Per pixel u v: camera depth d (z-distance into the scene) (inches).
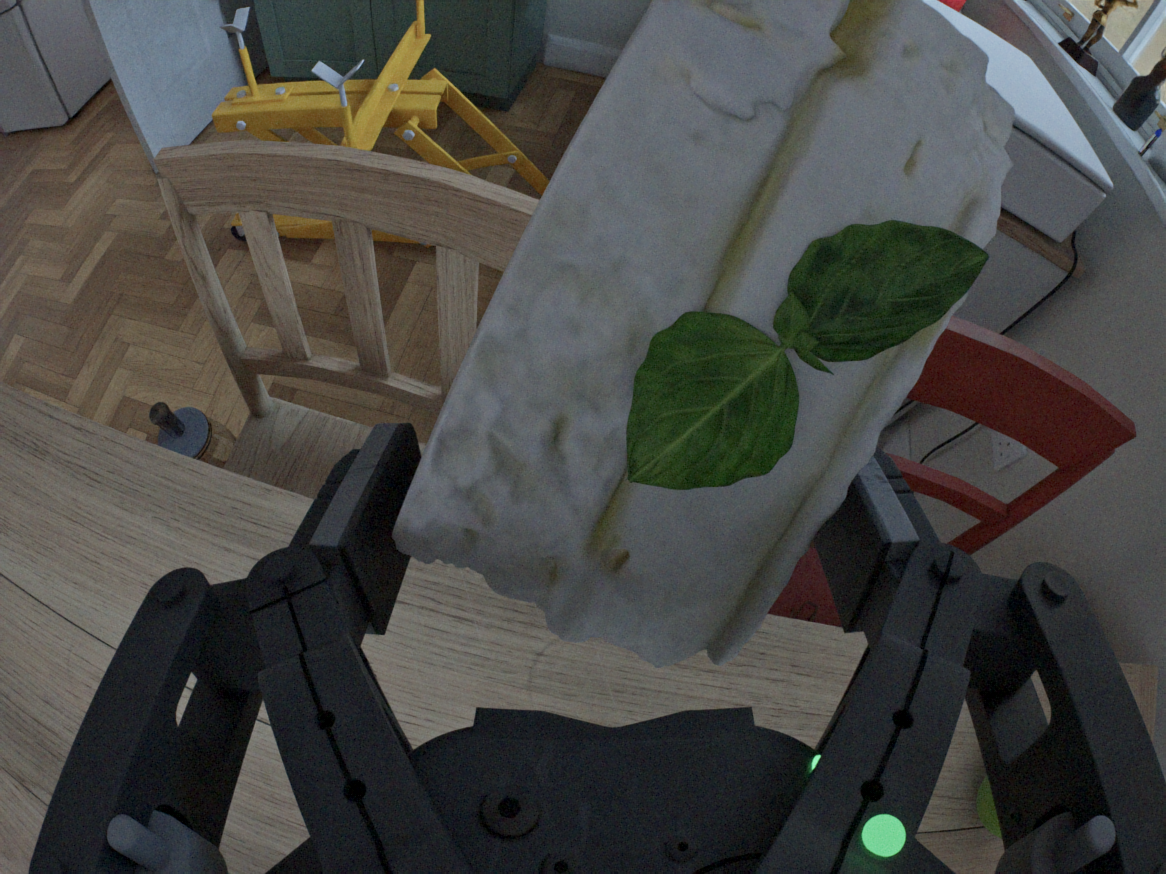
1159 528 19.01
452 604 14.24
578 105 67.37
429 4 49.73
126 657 2.35
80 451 13.98
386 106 36.41
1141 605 19.02
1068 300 28.96
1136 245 22.22
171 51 46.08
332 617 2.69
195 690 3.03
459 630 14.01
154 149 51.70
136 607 12.66
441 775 2.05
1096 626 2.21
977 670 2.73
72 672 11.43
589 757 2.12
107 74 61.42
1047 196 23.67
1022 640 2.49
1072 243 26.37
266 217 16.85
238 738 2.84
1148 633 17.96
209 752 2.67
